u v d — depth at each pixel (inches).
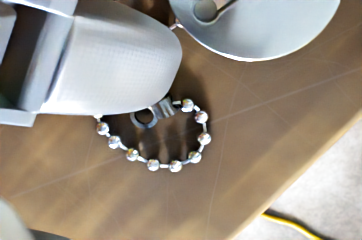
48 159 8.43
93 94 5.10
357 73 8.00
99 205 8.61
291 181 8.46
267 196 8.51
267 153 8.33
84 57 4.89
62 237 6.30
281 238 46.94
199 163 8.40
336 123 8.19
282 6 7.07
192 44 7.95
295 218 46.44
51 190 8.56
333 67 7.98
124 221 8.67
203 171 8.43
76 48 4.82
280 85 8.07
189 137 8.30
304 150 8.31
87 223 8.69
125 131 8.29
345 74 8.01
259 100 8.13
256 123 8.22
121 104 5.35
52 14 4.71
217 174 8.44
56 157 8.42
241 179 8.45
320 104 8.13
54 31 4.75
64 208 8.63
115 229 8.71
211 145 8.32
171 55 5.48
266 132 8.25
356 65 7.97
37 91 4.89
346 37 7.87
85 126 8.29
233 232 8.69
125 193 8.55
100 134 8.15
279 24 7.12
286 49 7.20
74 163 8.44
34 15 4.82
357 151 44.83
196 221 8.64
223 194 8.52
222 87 8.09
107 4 5.21
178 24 7.70
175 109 7.97
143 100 5.50
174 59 5.54
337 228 46.61
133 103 5.44
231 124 8.23
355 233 46.70
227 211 8.59
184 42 7.94
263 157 8.35
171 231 8.69
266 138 8.28
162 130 8.28
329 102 8.12
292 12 7.09
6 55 5.04
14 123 4.92
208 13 7.23
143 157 8.39
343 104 8.12
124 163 8.42
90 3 5.03
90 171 8.47
